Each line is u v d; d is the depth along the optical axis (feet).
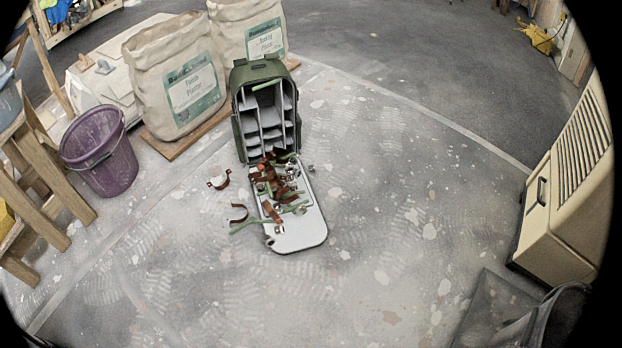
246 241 2.645
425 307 2.176
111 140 2.498
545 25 7.806
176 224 2.750
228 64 3.578
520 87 4.564
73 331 1.882
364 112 3.777
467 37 5.944
